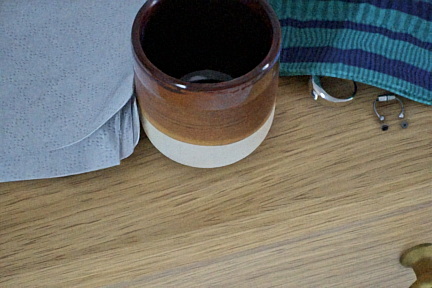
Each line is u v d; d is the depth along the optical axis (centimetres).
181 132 45.1
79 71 50.2
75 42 51.4
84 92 49.2
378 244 54.1
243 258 51.2
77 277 44.8
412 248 55.4
